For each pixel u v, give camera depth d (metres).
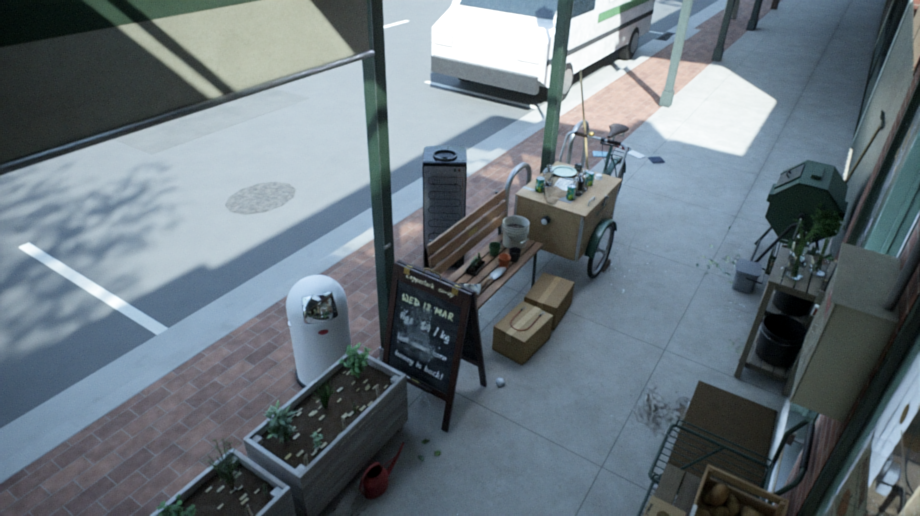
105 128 1.936
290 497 2.779
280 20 2.384
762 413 3.785
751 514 2.222
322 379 3.159
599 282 4.964
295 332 3.636
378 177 3.307
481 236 4.386
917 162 2.863
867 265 2.089
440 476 3.338
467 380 3.969
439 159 4.526
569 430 3.641
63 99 1.803
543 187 4.662
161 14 1.975
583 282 4.957
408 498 3.216
